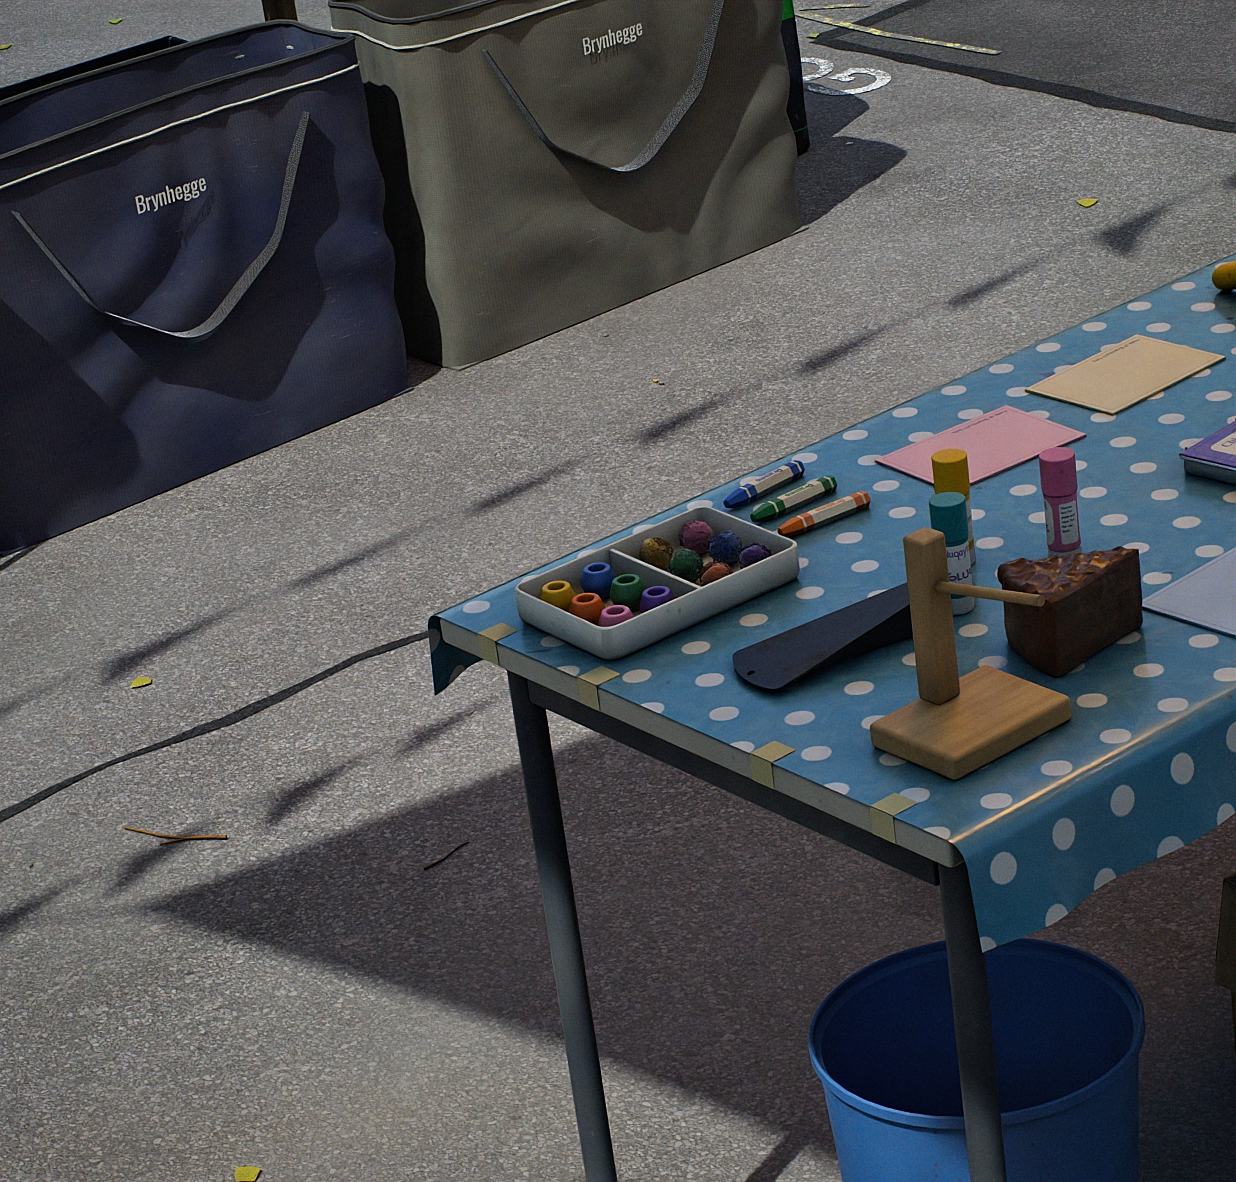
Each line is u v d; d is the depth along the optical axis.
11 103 5.050
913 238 5.690
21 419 4.942
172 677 4.557
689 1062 3.578
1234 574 2.776
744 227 5.702
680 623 2.809
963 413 3.147
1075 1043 3.103
